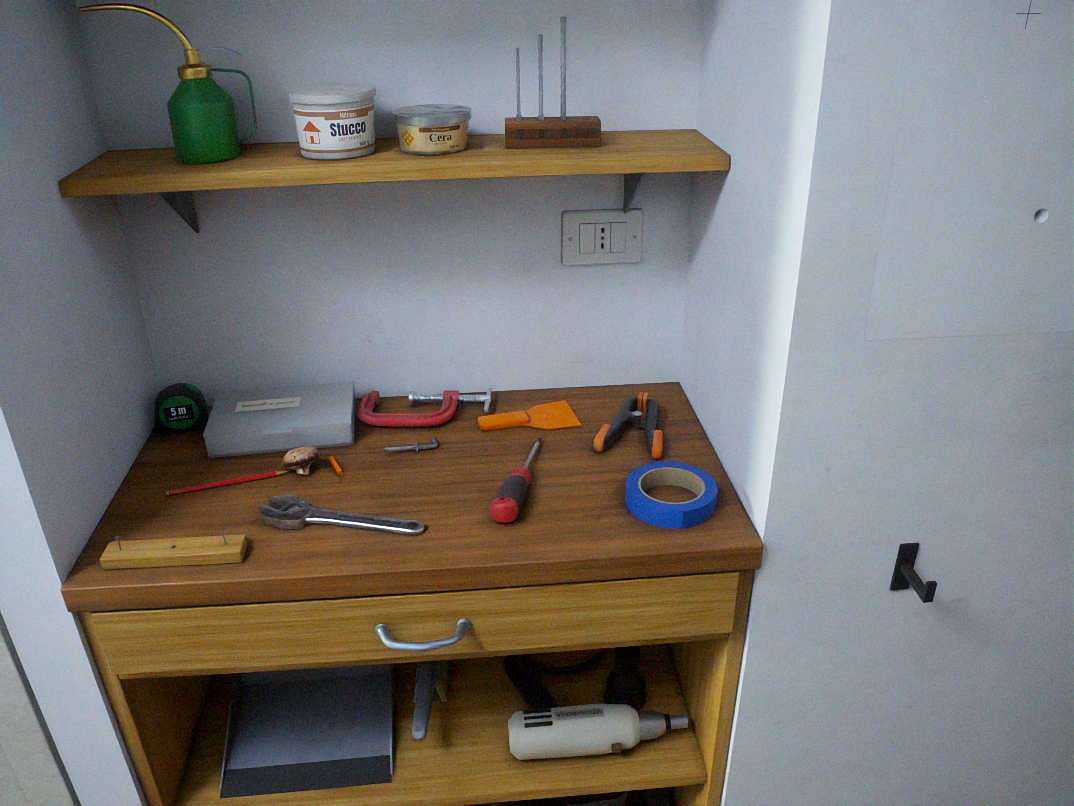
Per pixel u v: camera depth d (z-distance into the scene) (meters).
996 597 1.101
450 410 1.273
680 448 1.204
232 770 1.240
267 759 1.261
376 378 1.338
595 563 0.999
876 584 1.069
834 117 0.795
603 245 1.271
